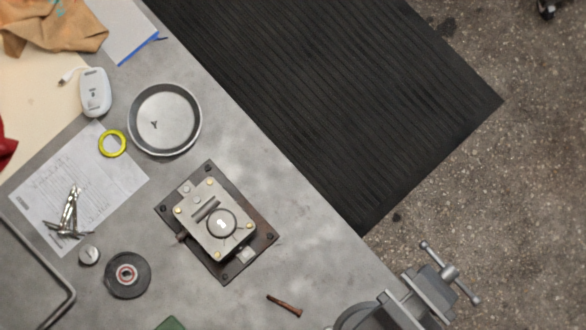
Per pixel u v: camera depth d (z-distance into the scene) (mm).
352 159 3094
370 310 2109
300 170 3091
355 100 3118
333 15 3154
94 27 2208
